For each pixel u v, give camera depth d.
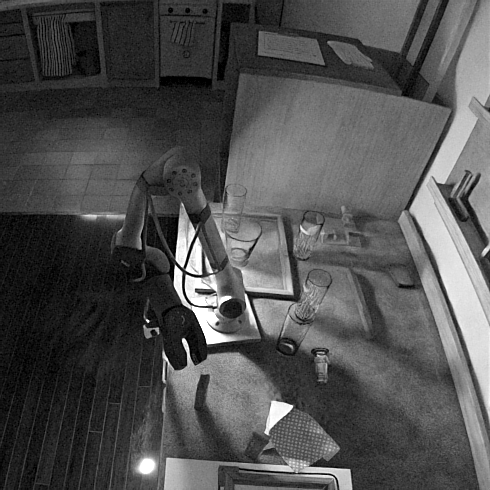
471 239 0.888
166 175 0.679
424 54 0.999
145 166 2.883
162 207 2.639
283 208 1.320
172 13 2.926
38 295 2.295
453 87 0.938
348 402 0.969
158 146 3.019
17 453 1.847
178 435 0.941
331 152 1.149
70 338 2.143
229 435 0.938
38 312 2.235
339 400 0.972
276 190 1.302
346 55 1.029
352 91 0.968
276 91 1.009
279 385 0.996
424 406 0.957
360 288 1.144
